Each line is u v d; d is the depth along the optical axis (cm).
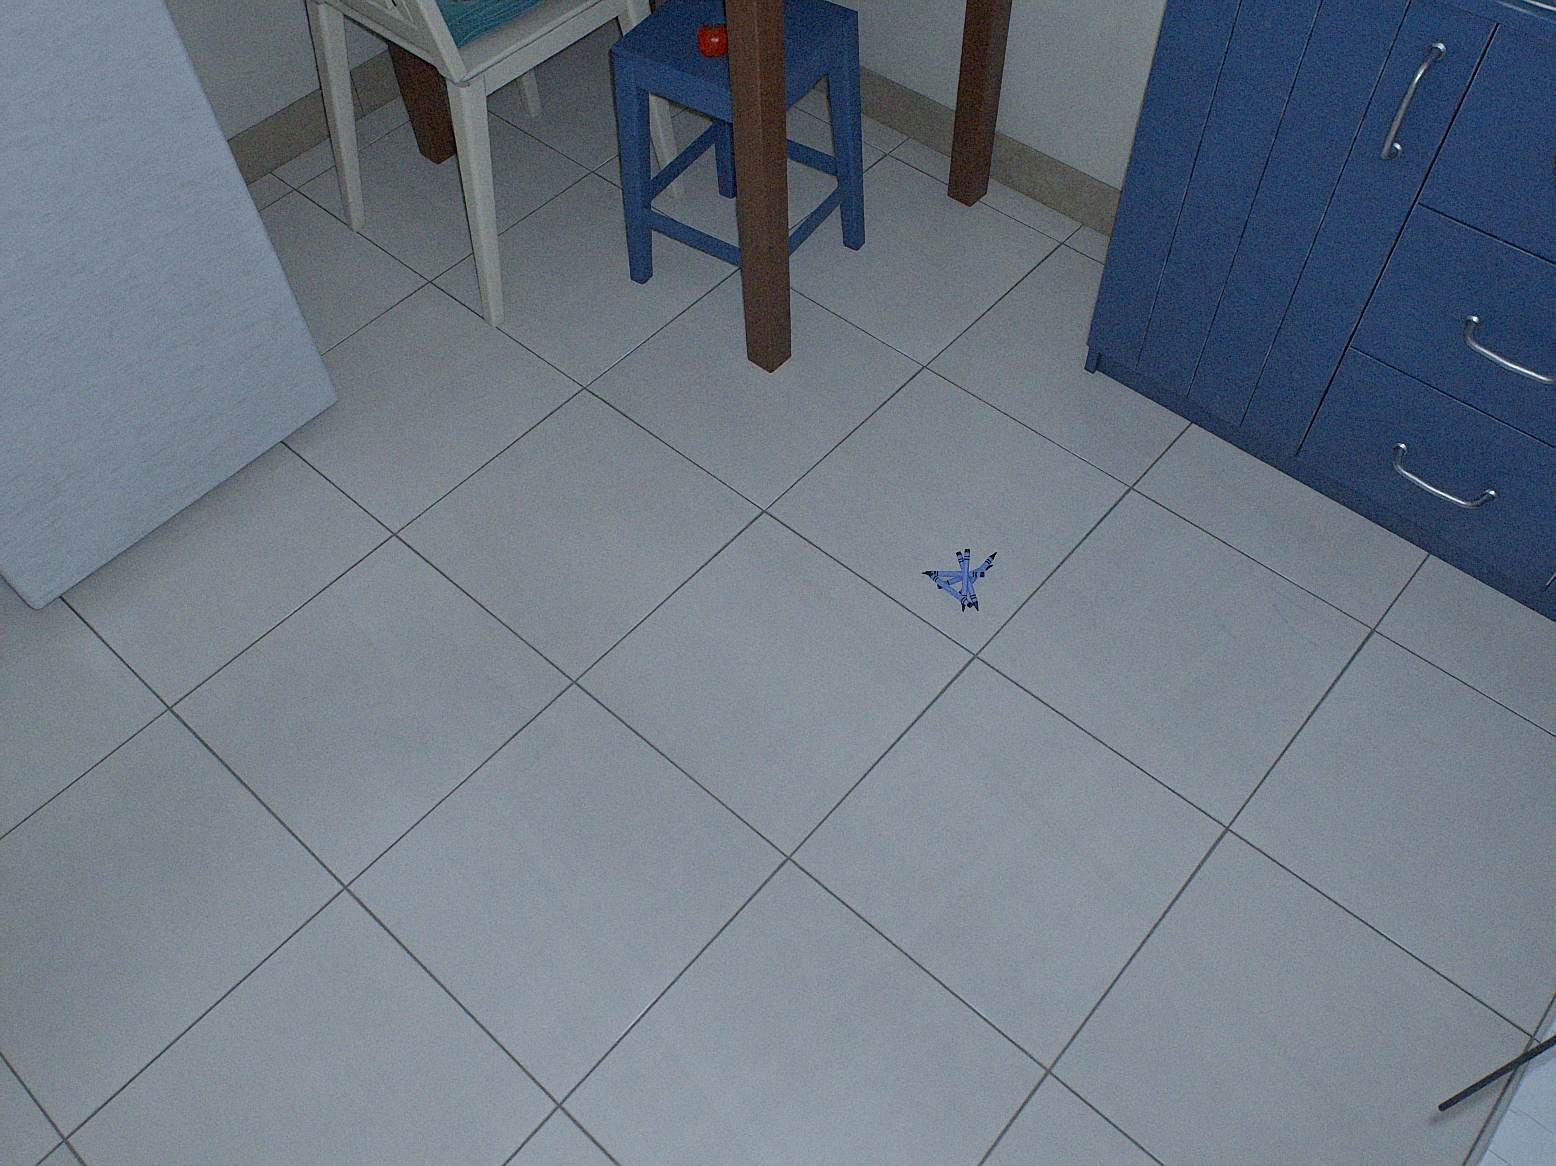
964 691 178.7
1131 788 169.5
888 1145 145.1
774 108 175.3
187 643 186.6
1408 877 161.5
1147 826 166.4
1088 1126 145.7
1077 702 177.2
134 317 171.0
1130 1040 151.0
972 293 224.4
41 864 167.3
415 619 188.0
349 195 231.9
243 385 190.9
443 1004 155.5
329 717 178.9
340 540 196.6
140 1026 154.9
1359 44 145.7
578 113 257.3
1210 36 157.5
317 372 200.5
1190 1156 143.6
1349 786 168.9
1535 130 138.7
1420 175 150.7
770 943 158.8
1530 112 137.9
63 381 168.2
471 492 201.5
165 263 170.2
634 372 215.6
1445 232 153.1
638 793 170.9
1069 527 194.5
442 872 165.2
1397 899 159.9
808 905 161.4
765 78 170.2
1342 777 169.7
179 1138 147.5
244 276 180.7
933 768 172.0
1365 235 160.4
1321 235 164.6
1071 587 188.3
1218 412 196.2
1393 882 161.2
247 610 189.6
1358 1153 143.3
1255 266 174.6
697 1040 152.3
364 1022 154.5
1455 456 172.2
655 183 219.3
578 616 187.5
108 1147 147.1
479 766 174.1
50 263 158.2
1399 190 153.6
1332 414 181.7
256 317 186.0
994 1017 152.9
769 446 205.4
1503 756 170.8
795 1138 145.7
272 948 160.0
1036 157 231.3
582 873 164.6
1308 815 166.7
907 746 174.0
